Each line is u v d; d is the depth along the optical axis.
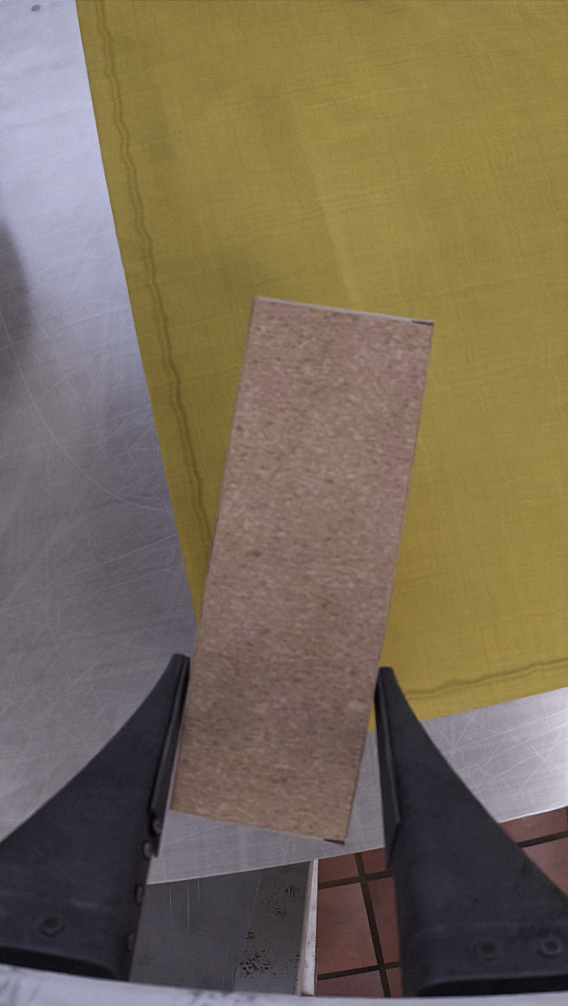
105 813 0.162
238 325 0.313
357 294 0.310
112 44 0.320
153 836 0.165
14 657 0.317
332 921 1.192
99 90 0.320
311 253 0.312
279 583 0.202
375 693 0.217
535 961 0.131
